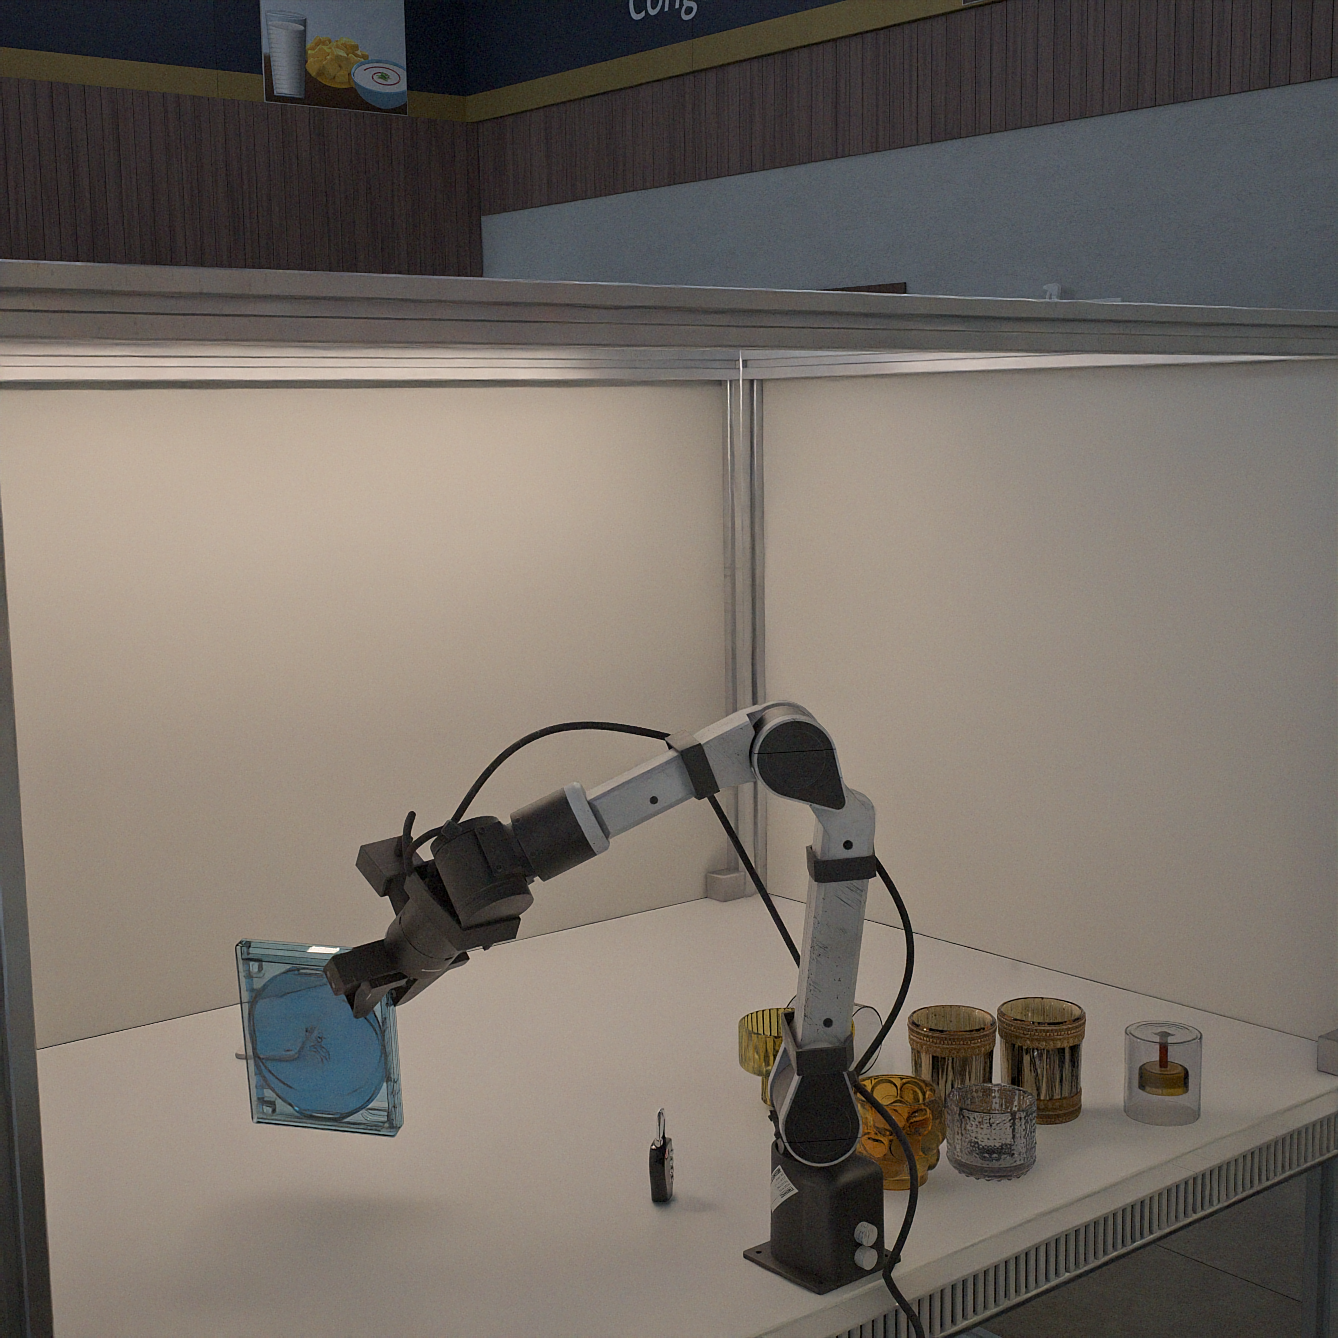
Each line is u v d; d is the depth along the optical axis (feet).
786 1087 4.848
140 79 35.941
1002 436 7.339
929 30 30.346
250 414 6.949
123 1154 5.699
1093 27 27.887
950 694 7.681
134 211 35.894
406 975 5.011
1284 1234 10.383
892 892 4.932
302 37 37.905
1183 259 27.147
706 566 8.418
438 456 7.479
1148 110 27.357
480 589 7.665
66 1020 6.724
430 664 7.548
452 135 40.061
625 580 8.135
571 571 7.947
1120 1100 6.008
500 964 7.608
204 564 6.891
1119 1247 5.262
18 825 3.261
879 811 8.060
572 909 8.124
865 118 31.620
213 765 6.991
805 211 33.025
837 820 4.696
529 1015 6.955
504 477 7.687
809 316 4.358
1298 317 5.550
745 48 33.540
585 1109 6.006
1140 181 27.584
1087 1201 5.273
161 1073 6.401
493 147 40.024
